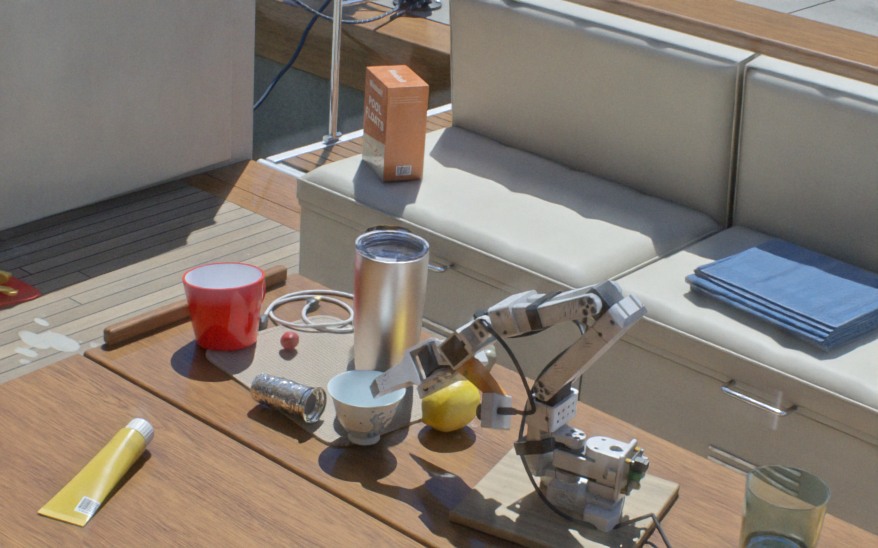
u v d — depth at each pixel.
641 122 3.201
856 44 3.167
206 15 4.226
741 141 3.078
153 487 1.645
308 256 3.329
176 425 1.760
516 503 1.640
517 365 1.594
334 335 1.983
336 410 1.725
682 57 3.073
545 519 1.617
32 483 1.638
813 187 2.987
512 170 3.322
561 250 2.941
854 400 2.529
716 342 2.679
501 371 1.935
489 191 3.205
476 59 3.435
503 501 1.642
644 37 3.136
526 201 3.167
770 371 2.613
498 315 1.604
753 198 3.085
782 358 2.614
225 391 1.838
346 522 1.608
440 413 1.756
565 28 3.235
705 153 3.119
